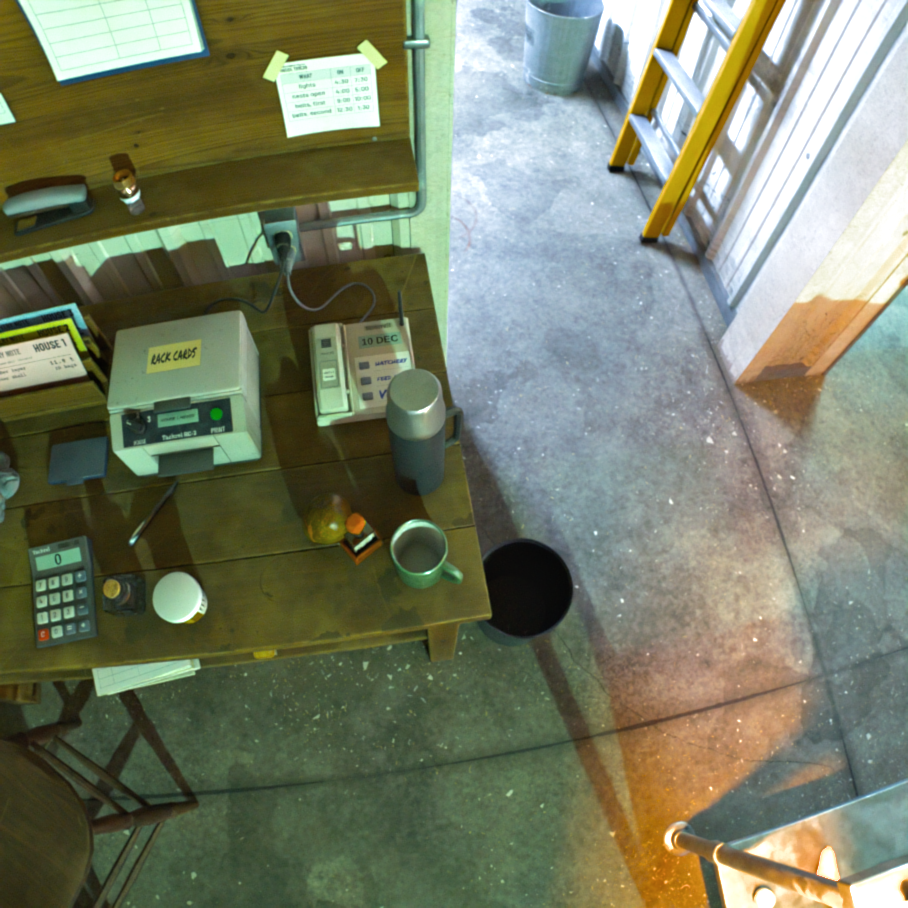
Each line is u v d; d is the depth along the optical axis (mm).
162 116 837
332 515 884
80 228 879
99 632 882
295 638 895
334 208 1129
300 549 953
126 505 972
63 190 850
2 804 1028
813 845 1191
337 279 1179
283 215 1058
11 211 829
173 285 1223
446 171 1066
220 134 893
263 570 936
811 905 1135
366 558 950
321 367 1011
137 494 980
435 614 917
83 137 830
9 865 984
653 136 2123
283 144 937
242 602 914
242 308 1145
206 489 989
